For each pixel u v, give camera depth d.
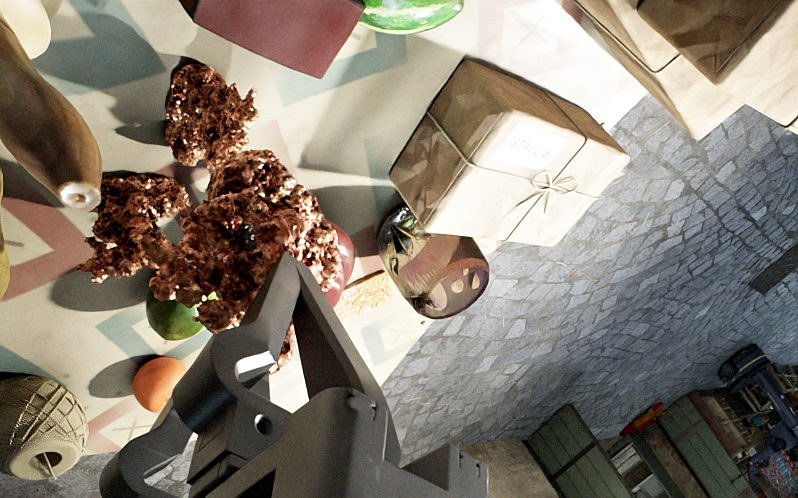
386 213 0.496
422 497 0.097
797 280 4.756
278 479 0.089
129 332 0.411
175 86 0.276
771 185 2.792
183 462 1.909
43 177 0.166
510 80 0.419
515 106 0.384
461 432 3.418
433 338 2.318
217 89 0.271
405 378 2.463
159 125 0.294
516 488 3.777
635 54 0.365
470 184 0.423
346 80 0.347
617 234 2.423
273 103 0.329
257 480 0.094
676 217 2.572
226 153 0.278
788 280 4.580
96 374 0.420
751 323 5.152
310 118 0.357
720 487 6.124
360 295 0.571
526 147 0.419
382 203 0.481
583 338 3.255
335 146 0.394
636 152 1.947
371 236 0.511
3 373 0.360
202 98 0.274
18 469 0.363
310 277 0.167
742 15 0.264
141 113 0.282
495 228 0.493
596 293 2.834
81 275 0.340
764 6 0.256
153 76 0.271
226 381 0.109
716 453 6.085
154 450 0.143
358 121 0.386
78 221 0.309
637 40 0.327
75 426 0.384
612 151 0.484
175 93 0.278
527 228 0.521
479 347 2.623
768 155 2.474
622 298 3.072
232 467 0.105
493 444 3.870
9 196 0.278
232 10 0.230
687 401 6.133
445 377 2.685
